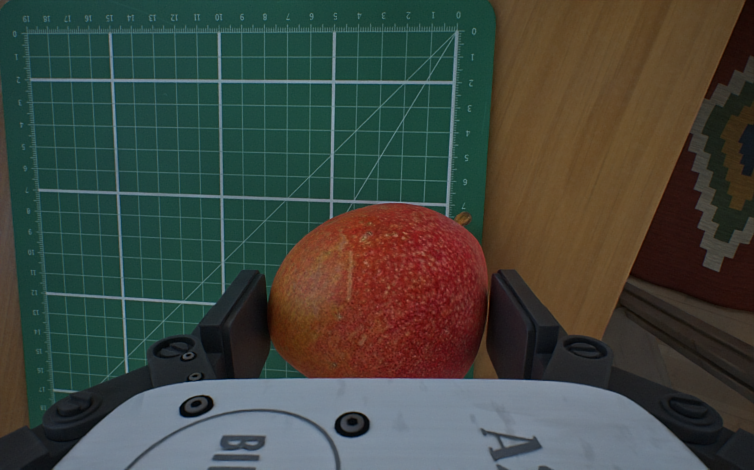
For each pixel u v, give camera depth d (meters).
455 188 0.186
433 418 0.069
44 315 0.216
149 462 0.062
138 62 0.194
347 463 0.060
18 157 0.206
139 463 0.062
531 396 0.076
